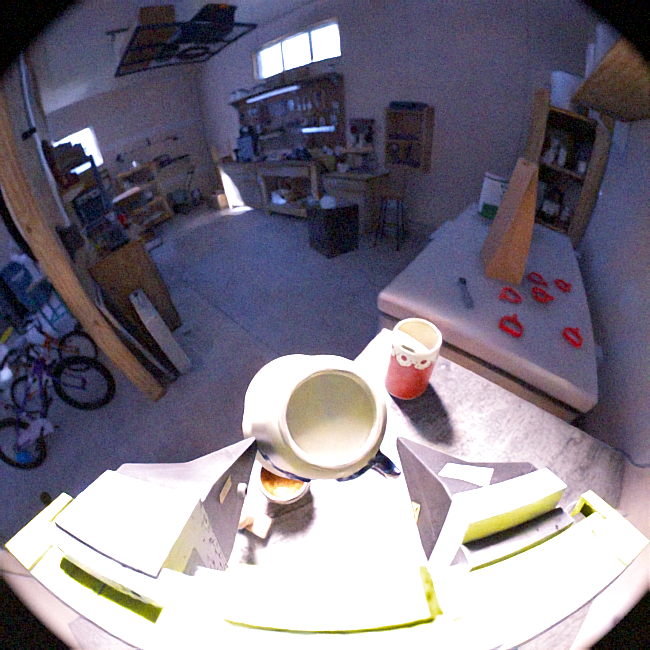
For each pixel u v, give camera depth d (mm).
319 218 2319
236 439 1247
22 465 786
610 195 589
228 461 82
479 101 1529
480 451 323
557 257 745
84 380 1191
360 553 242
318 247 2620
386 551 241
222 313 2032
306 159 2574
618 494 191
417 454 90
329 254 2511
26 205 461
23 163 375
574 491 232
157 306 1700
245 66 2627
